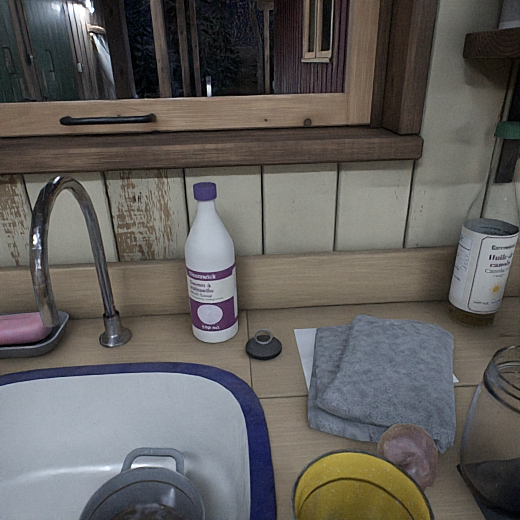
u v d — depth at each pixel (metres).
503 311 0.637
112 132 0.634
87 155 0.544
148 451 0.503
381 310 0.647
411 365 0.481
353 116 0.644
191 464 0.548
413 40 0.525
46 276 0.378
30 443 0.541
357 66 0.615
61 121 0.590
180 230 0.616
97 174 0.575
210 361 0.547
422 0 0.507
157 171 0.578
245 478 0.427
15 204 0.587
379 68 0.603
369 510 0.338
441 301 0.667
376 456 0.317
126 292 0.630
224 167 0.581
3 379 0.518
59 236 0.609
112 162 0.550
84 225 0.604
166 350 0.571
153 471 0.474
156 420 0.548
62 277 0.613
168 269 0.618
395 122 0.583
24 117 0.617
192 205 0.601
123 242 0.619
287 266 0.627
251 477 0.388
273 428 0.445
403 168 0.597
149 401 0.539
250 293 0.643
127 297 0.633
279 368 0.532
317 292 0.649
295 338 0.588
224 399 0.502
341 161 0.569
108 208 0.599
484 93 0.561
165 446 0.556
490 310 0.582
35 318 0.577
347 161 0.570
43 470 0.546
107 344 0.577
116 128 0.631
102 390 0.530
